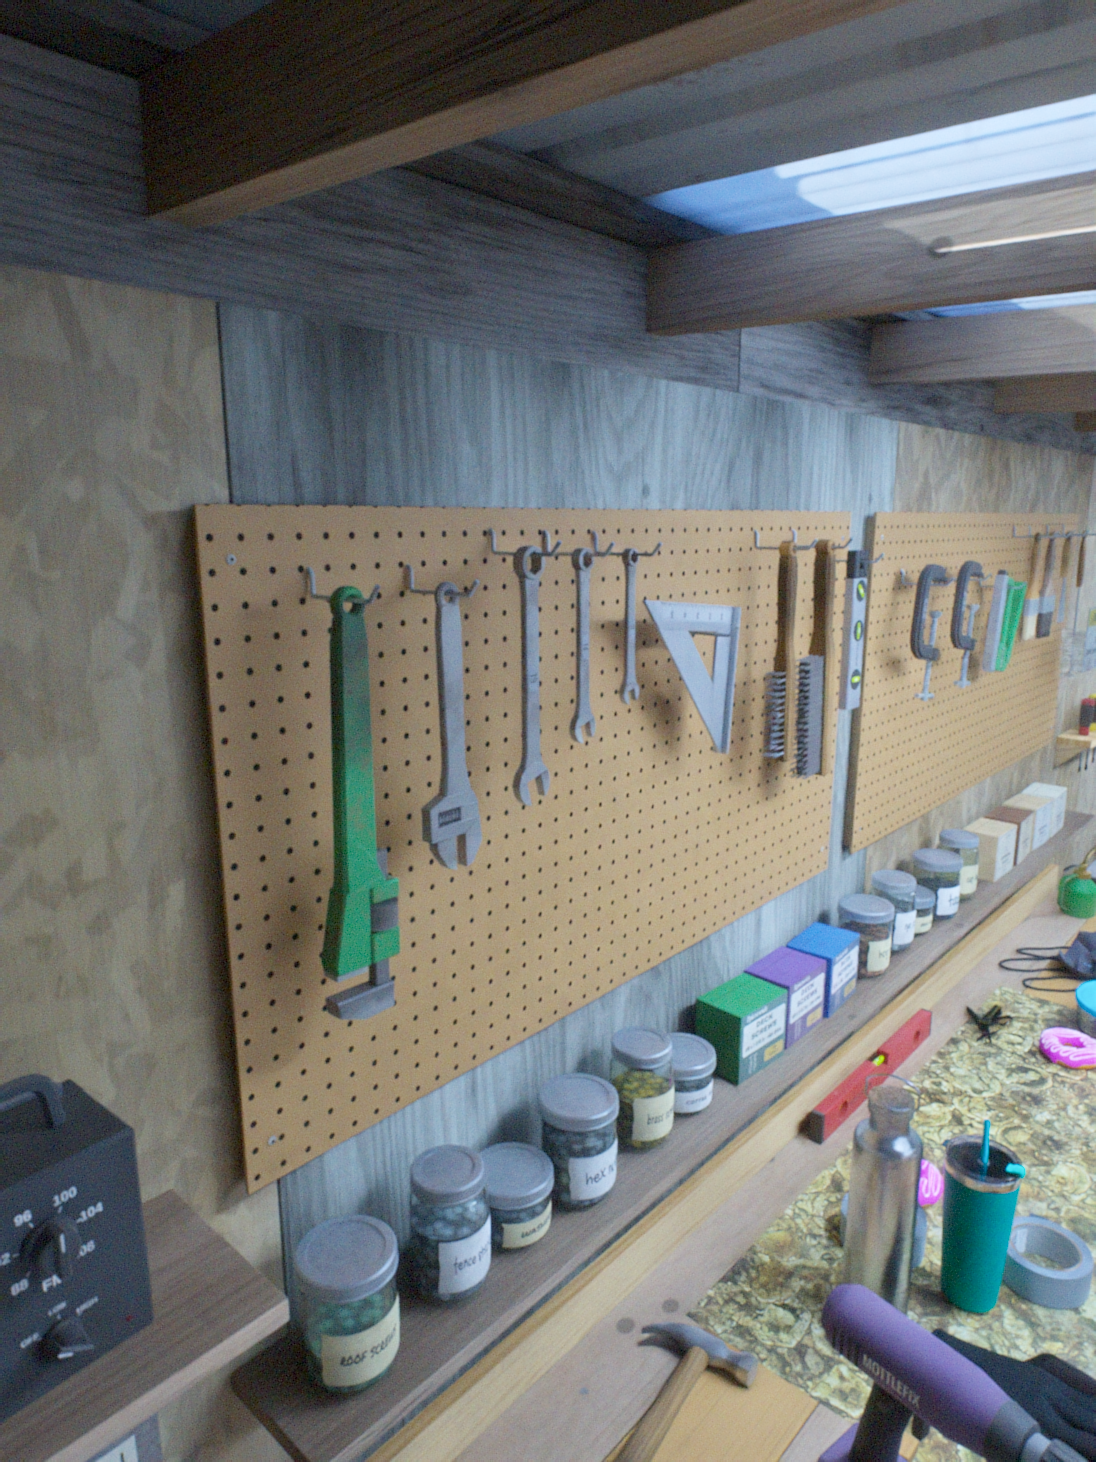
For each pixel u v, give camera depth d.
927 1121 1.584
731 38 0.398
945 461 1.744
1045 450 2.155
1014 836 2.059
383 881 0.791
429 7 0.477
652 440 1.105
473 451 0.907
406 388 0.839
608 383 1.034
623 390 1.054
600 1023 1.201
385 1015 0.901
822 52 0.655
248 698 0.745
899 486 1.615
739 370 1.269
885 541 1.555
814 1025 1.432
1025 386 1.920
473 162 0.829
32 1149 0.595
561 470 1.000
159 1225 0.741
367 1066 0.893
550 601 0.984
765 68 0.682
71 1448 0.566
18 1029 0.675
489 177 0.868
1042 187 0.823
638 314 1.100
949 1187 1.184
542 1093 1.065
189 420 0.701
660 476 1.126
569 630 1.013
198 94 0.622
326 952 0.776
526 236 0.956
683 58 0.417
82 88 0.644
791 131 0.797
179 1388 0.616
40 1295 0.583
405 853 0.889
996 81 0.700
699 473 1.183
